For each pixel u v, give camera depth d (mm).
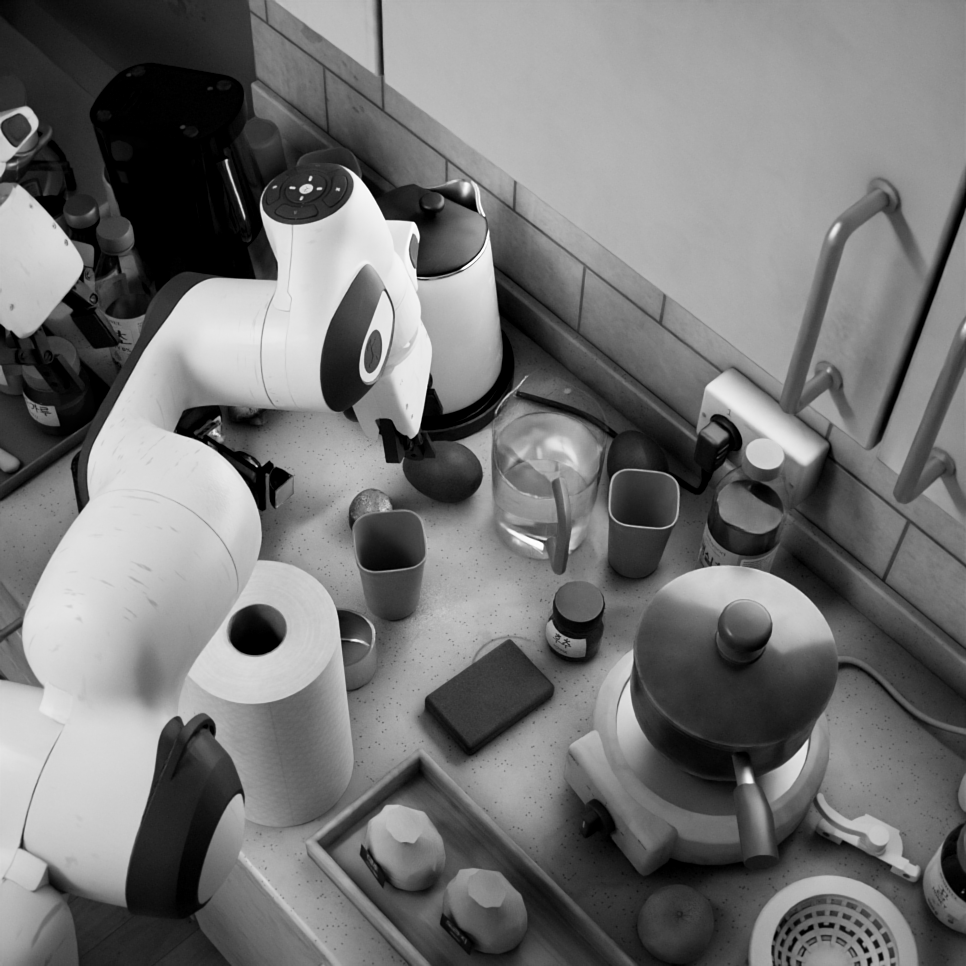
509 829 1325
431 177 1627
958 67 609
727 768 1193
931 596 1374
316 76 1690
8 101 1701
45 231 1253
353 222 1121
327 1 952
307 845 1282
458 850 1306
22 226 1231
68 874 862
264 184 1566
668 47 738
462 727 1360
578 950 1258
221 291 1137
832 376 782
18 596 1446
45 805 853
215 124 1460
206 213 1533
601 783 1275
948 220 664
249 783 1252
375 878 1290
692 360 1454
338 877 1266
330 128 1734
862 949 1268
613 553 1448
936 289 707
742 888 1298
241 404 1155
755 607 1166
